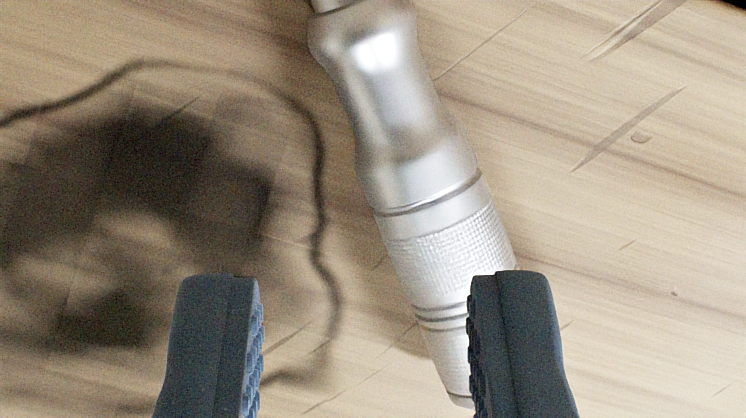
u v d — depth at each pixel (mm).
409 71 270
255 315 180
